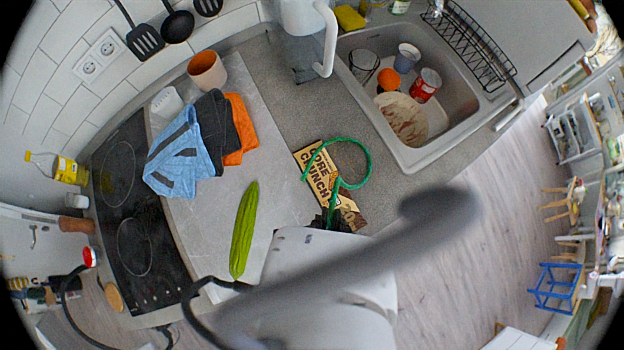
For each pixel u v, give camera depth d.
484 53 0.509
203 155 0.364
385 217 0.402
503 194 1.337
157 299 0.339
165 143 0.357
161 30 0.301
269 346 0.057
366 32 0.521
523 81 0.455
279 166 0.418
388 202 0.408
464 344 1.049
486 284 1.172
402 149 0.430
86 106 0.313
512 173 1.380
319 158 0.406
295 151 0.418
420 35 0.546
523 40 0.362
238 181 0.410
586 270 0.714
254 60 0.479
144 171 0.370
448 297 1.165
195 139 0.355
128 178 0.402
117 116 0.430
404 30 0.563
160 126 0.435
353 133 0.438
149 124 0.440
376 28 0.518
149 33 0.310
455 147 0.438
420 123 0.609
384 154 0.430
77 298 0.952
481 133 0.450
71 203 0.302
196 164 0.367
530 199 1.328
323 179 0.397
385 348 0.065
